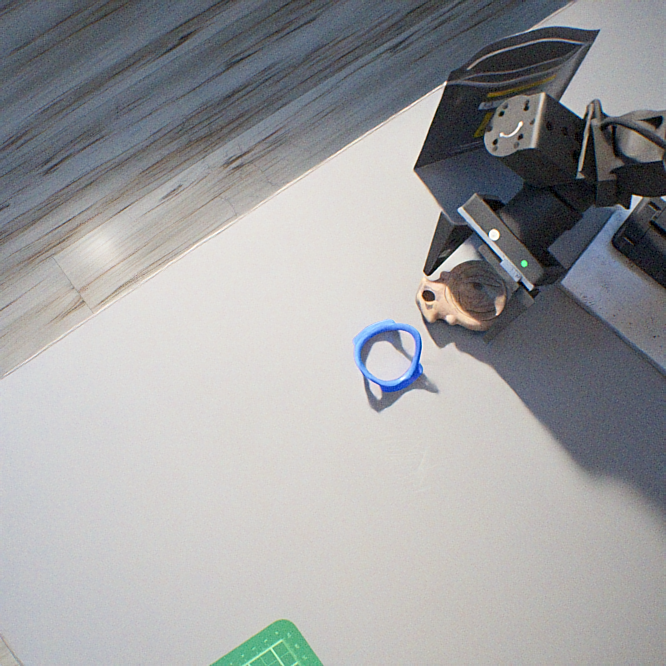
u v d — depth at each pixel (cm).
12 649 112.8
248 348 119.7
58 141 216.1
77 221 212.6
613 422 118.3
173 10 222.6
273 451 117.4
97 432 117.7
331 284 121.3
